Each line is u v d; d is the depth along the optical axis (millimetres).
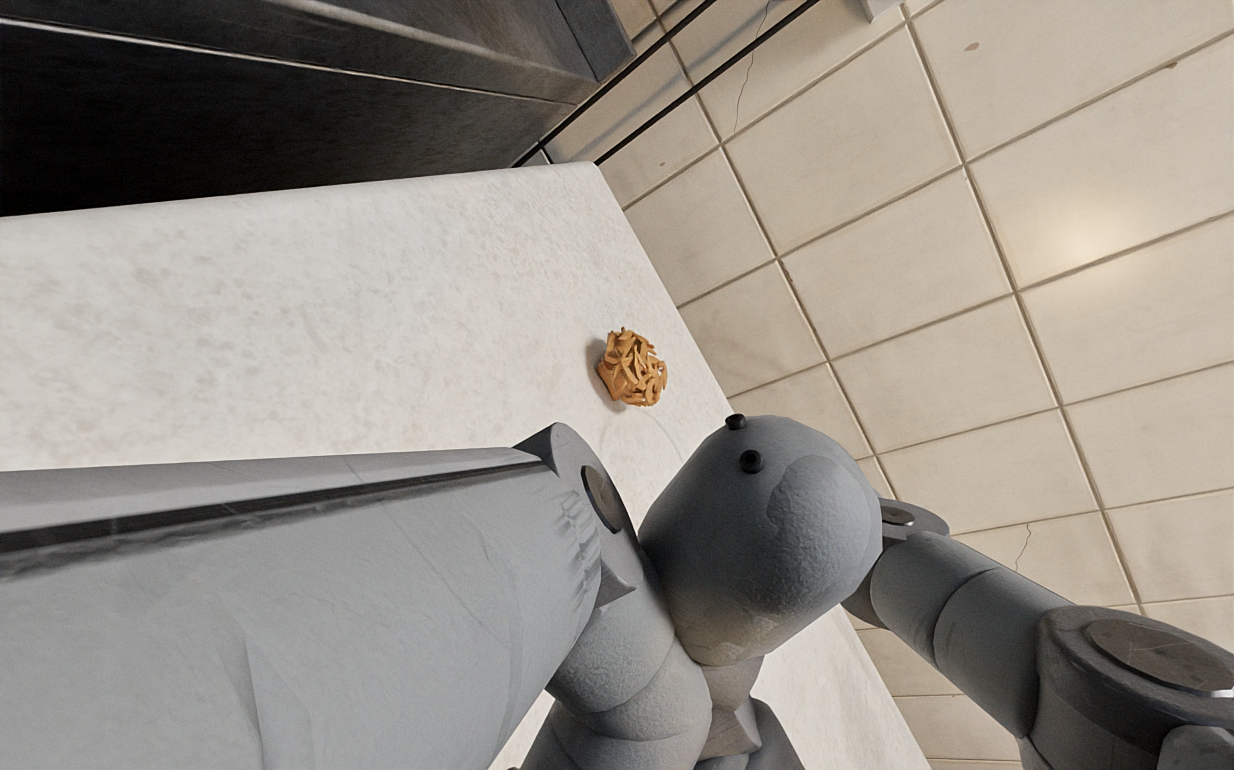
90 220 146
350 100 326
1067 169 483
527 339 294
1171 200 466
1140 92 445
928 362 599
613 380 328
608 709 59
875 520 56
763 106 552
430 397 221
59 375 128
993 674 70
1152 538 591
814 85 528
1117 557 615
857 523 53
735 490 56
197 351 155
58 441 123
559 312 334
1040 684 66
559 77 486
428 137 445
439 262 258
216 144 292
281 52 254
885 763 526
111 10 187
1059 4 440
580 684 56
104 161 255
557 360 311
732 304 656
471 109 442
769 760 69
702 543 58
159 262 155
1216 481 545
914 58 490
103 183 270
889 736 571
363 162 419
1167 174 460
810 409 677
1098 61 446
